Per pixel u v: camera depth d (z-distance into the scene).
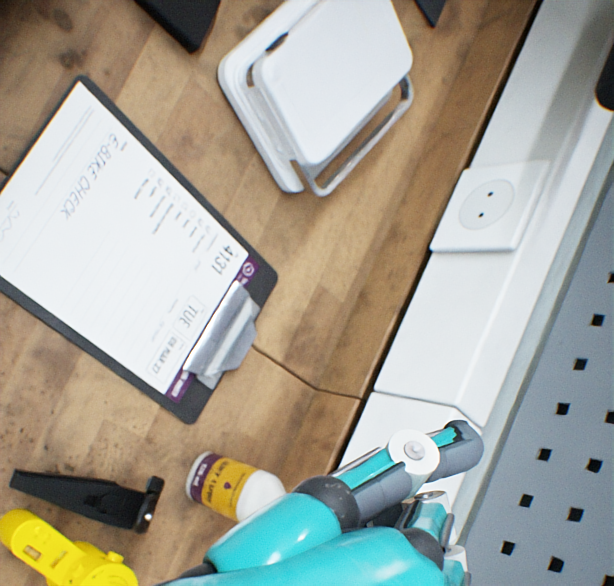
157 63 0.536
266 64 0.535
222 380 0.631
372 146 0.635
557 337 0.551
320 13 0.553
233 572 0.113
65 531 0.559
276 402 0.677
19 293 0.499
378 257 0.724
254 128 0.585
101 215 0.526
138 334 0.564
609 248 0.551
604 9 0.605
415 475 0.139
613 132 0.613
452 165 0.704
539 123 0.603
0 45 0.464
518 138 0.613
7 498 0.524
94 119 0.509
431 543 0.125
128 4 0.514
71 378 0.539
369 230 0.715
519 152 0.605
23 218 0.490
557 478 0.504
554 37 0.633
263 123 0.579
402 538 0.123
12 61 0.471
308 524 0.122
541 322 0.585
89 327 0.536
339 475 0.138
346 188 0.684
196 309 0.595
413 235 0.701
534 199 0.566
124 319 0.554
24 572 0.543
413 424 0.565
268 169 0.621
